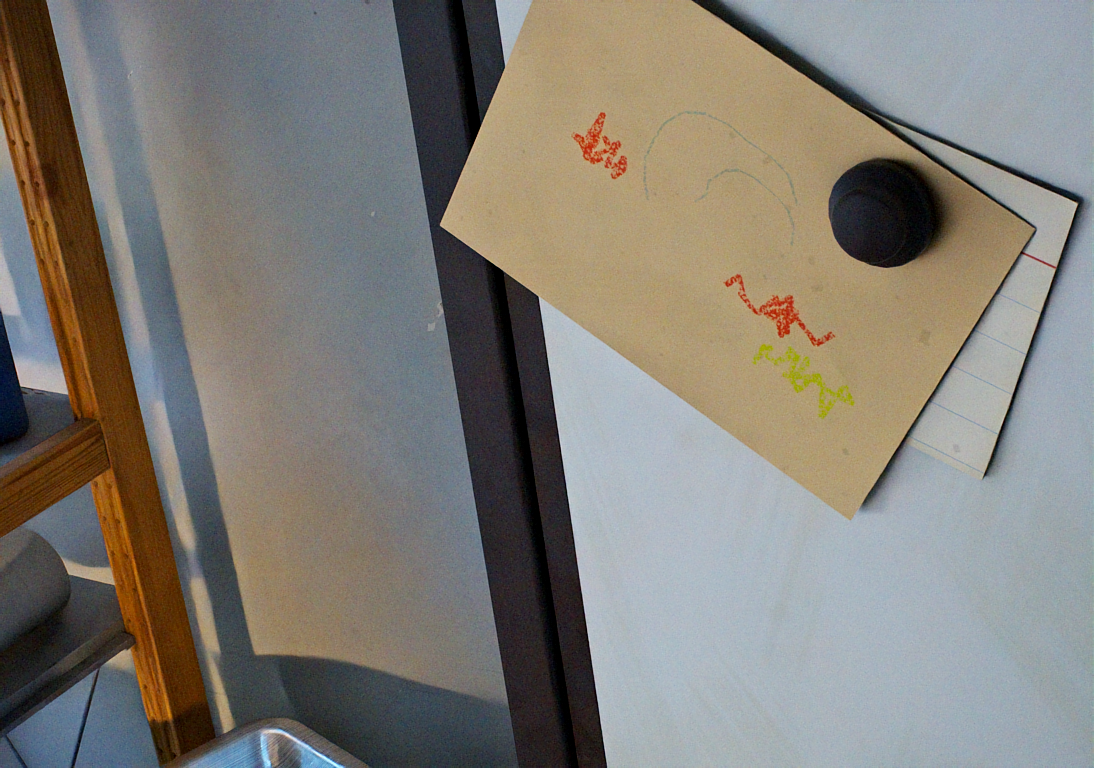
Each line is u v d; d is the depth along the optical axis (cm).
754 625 76.0
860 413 69.3
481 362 77.3
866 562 72.2
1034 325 64.8
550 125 71.1
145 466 178.9
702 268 70.2
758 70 66.0
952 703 72.6
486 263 75.3
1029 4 61.0
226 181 173.1
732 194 68.4
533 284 74.1
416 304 167.3
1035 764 71.8
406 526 178.1
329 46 161.4
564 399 76.5
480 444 78.9
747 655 76.7
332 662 190.3
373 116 161.9
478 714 182.7
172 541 195.5
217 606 195.9
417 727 187.7
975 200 64.0
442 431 171.4
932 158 64.4
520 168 72.4
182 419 187.9
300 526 185.2
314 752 175.8
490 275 75.5
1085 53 60.7
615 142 70.0
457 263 76.0
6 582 177.5
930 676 72.7
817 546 73.0
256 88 167.2
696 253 70.1
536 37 69.9
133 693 208.3
